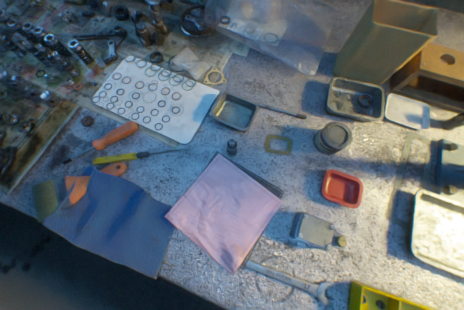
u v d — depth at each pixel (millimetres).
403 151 447
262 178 426
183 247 383
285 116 476
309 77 514
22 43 461
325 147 420
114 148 449
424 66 420
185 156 443
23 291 1125
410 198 414
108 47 543
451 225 395
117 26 543
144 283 1139
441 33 565
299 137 458
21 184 422
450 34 563
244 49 542
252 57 535
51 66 522
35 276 1150
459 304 353
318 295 352
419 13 398
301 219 370
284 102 489
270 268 366
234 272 361
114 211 402
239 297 356
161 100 481
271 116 476
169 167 434
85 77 510
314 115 477
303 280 361
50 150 447
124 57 532
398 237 389
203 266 372
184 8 593
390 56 420
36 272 1156
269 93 497
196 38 554
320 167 435
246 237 386
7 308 1099
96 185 402
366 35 396
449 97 478
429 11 391
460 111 473
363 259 376
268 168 434
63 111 477
